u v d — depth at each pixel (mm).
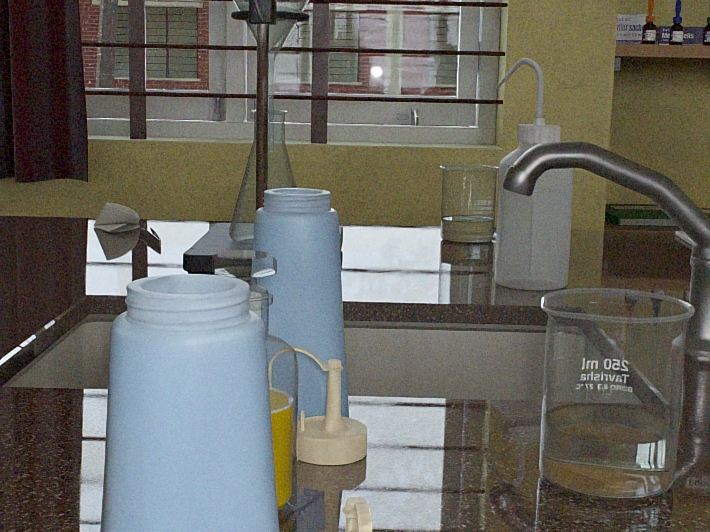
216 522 336
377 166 2632
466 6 2585
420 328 1011
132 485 333
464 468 581
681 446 624
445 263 1226
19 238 1338
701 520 519
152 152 2636
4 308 944
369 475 568
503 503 534
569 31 2568
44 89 2527
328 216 624
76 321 971
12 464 572
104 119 2777
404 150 2624
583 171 2625
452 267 1201
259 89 1087
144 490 331
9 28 2448
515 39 2574
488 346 1015
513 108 2602
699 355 832
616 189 3180
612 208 2914
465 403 698
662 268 1225
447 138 2766
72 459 581
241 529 339
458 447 614
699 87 3125
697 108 3135
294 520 508
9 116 2584
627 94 3132
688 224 825
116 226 1415
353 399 701
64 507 517
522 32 2571
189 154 2635
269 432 350
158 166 2642
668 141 3153
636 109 3139
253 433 340
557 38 2572
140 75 2631
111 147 2636
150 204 2658
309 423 608
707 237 825
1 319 903
